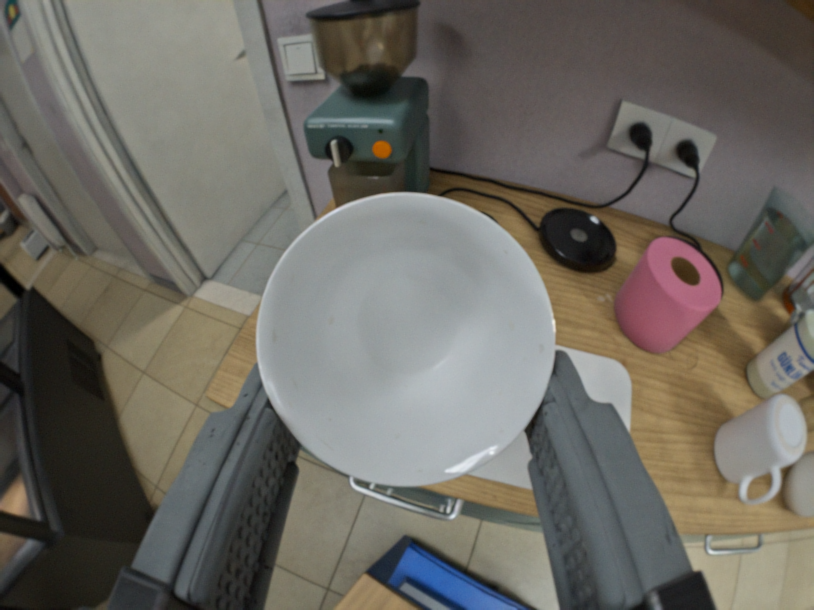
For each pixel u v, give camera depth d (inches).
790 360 9.67
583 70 14.48
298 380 3.48
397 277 4.88
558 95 16.23
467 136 20.51
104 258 72.44
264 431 2.83
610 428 2.50
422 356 4.97
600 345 14.64
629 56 12.72
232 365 14.74
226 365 14.74
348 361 4.71
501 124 19.04
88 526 21.72
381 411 4.28
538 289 3.11
